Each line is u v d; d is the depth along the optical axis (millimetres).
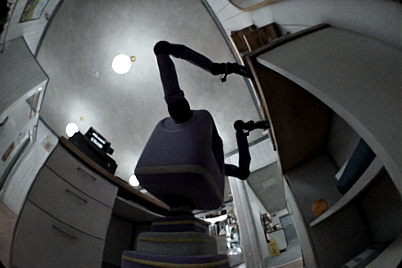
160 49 534
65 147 564
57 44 1371
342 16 166
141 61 1986
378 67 81
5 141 694
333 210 211
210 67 631
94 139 971
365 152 111
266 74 388
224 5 1037
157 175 484
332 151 598
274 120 508
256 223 2234
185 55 583
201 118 652
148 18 1551
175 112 664
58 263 184
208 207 609
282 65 247
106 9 1296
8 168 853
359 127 89
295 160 712
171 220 429
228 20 1271
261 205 5411
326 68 165
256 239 1874
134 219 1129
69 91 2069
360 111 91
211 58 2055
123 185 831
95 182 657
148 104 2513
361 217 285
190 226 402
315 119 517
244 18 890
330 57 173
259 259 1546
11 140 806
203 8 1528
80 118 2500
